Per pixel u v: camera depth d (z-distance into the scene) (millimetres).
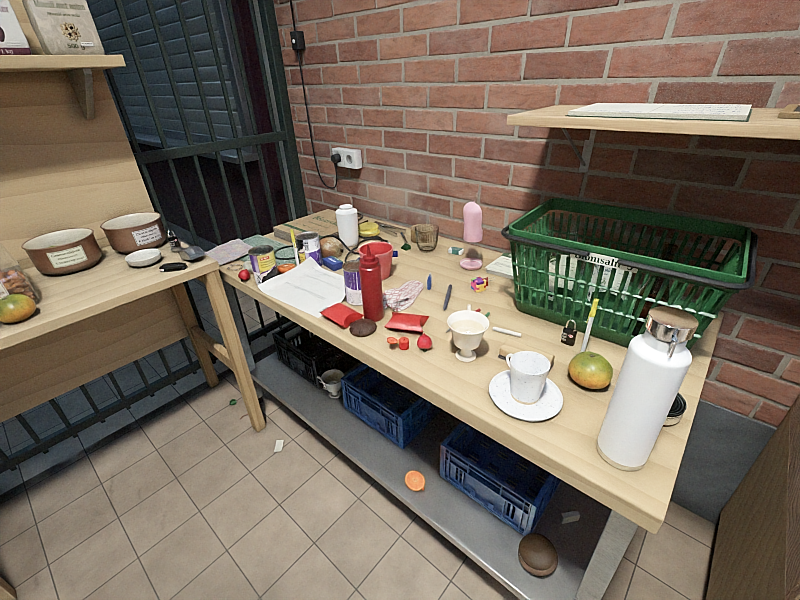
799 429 863
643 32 887
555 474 653
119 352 1580
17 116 1160
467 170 1335
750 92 813
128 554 1248
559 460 638
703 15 814
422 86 1321
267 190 1889
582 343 901
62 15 1047
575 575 973
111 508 1386
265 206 2416
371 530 1283
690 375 796
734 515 1060
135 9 2501
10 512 1388
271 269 1194
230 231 2923
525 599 941
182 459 1553
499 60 1119
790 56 757
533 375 690
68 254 1189
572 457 642
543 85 1070
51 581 1189
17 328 962
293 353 1623
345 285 1073
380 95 1456
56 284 1168
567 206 1085
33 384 1397
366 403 1361
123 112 1377
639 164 995
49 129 1221
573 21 966
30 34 1129
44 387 1425
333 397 1536
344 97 1576
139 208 1473
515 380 722
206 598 1133
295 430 1658
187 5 2098
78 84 1178
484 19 1102
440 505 1143
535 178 1189
